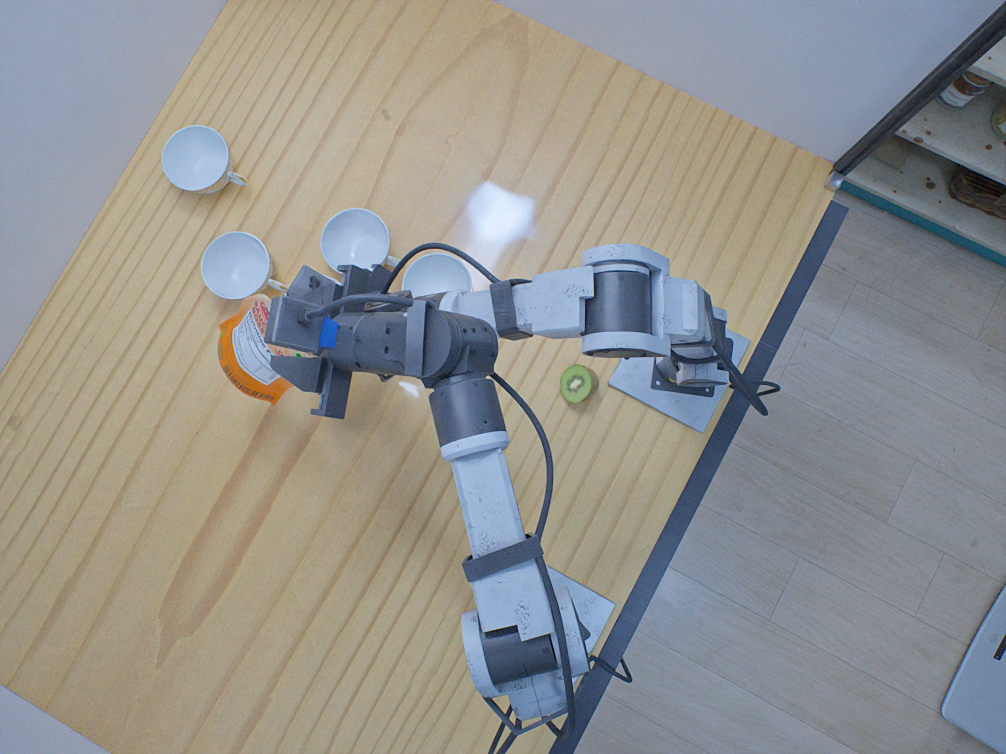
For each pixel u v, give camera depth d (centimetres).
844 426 182.8
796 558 179.5
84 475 98.6
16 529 98.1
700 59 92.7
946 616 176.3
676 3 85.2
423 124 102.5
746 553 180.1
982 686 164.1
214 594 95.9
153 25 95.3
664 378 94.7
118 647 95.7
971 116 154.0
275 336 56.9
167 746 93.9
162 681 94.9
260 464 97.7
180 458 98.3
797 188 99.0
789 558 179.5
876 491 180.5
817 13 75.8
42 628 96.4
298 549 96.2
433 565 95.1
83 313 101.4
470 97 102.6
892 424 182.3
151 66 98.6
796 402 184.0
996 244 176.5
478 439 53.2
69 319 101.3
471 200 100.8
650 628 179.0
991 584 176.7
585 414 96.6
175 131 104.0
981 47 67.3
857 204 189.4
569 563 94.4
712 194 99.4
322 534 96.2
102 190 101.6
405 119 102.7
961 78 149.3
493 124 102.0
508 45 103.3
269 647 94.8
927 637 175.9
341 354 61.7
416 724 92.9
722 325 81.9
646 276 58.1
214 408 98.9
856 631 176.8
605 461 95.8
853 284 186.9
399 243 100.5
